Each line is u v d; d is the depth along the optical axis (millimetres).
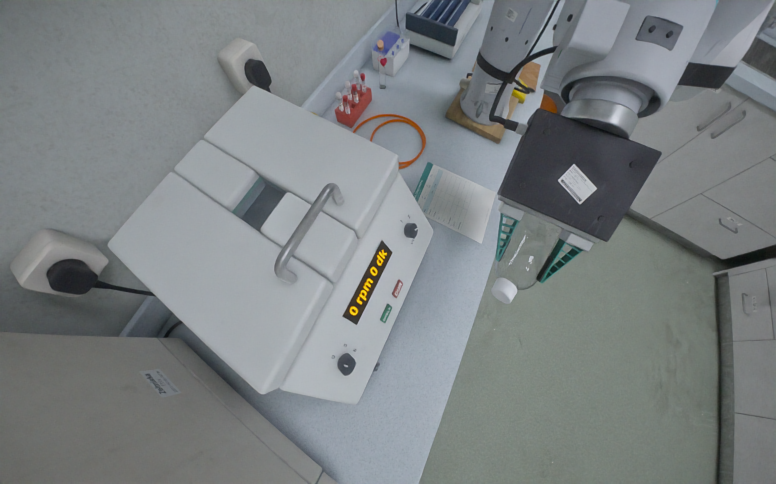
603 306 1314
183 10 288
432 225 499
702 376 1164
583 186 209
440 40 663
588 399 1144
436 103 634
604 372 1188
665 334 1252
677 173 1128
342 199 241
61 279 234
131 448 192
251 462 268
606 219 207
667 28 141
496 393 1161
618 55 159
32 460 134
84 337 258
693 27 137
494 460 1058
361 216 243
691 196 1166
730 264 1404
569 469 1038
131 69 265
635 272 1388
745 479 862
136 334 376
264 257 225
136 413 225
